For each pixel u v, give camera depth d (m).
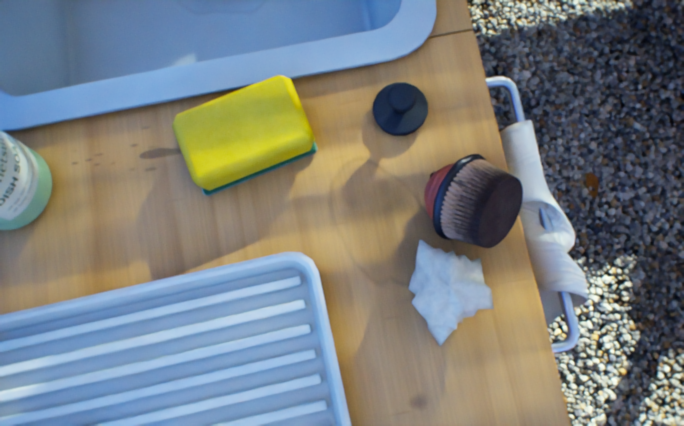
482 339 0.431
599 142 1.205
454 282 0.397
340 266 0.443
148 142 0.465
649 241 1.171
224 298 0.429
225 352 0.423
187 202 0.455
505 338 0.431
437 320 0.402
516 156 0.495
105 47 0.611
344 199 0.453
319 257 0.445
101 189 0.459
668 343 1.126
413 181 0.454
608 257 1.176
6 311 0.443
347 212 0.451
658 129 1.210
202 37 0.610
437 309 0.398
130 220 0.454
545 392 0.423
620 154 1.200
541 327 0.432
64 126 0.469
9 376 0.430
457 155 0.457
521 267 0.440
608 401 1.117
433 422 0.421
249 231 0.450
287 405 0.422
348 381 0.428
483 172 0.394
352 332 0.434
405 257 0.443
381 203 0.451
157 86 0.465
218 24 0.613
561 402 0.422
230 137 0.428
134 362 0.430
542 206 0.490
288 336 0.423
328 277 0.442
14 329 0.436
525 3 1.270
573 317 0.474
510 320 0.433
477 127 0.461
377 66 0.472
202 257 0.447
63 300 0.444
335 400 0.412
